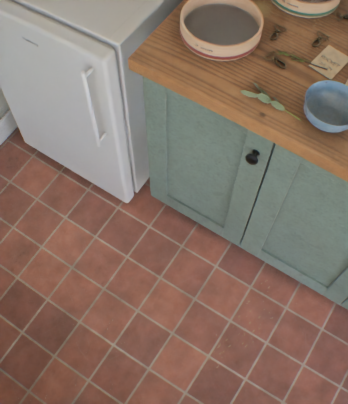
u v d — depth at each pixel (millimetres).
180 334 1726
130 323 1745
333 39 1165
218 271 1833
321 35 1171
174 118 1316
